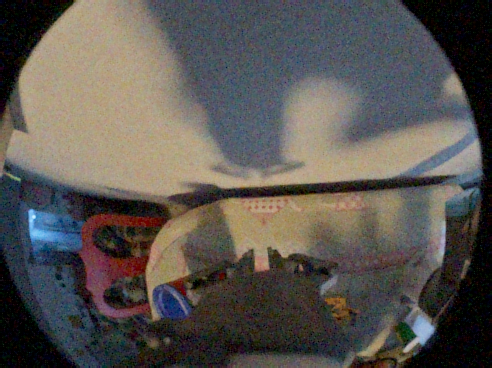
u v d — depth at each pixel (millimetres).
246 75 64
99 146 132
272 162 193
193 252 360
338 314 156
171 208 1454
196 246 360
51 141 85
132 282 814
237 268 114
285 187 361
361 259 204
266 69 59
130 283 801
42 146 85
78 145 118
